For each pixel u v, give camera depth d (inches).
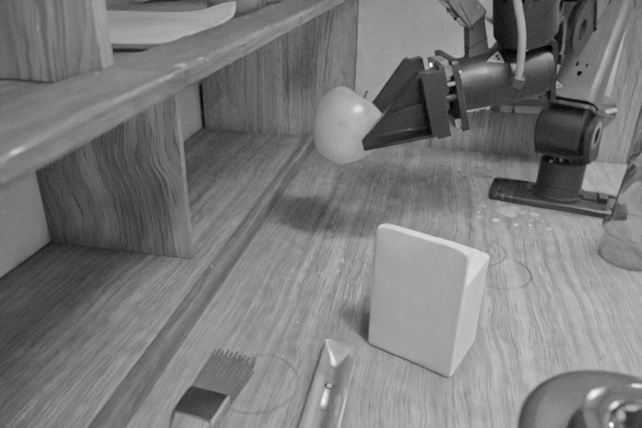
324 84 41.29
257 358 20.34
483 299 23.95
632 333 22.02
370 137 22.84
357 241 28.37
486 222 30.54
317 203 32.38
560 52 23.11
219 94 43.36
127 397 17.16
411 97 22.21
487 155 40.17
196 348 20.78
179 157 24.25
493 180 34.89
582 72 29.62
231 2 23.90
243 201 32.46
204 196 33.00
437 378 19.57
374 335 20.77
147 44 17.13
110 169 25.27
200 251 27.21
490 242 28.51
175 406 17.46
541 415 10.01
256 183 34.88
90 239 27.24
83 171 25.62
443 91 21.25
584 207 31.53
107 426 16.16
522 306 23.53
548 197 32.01
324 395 18.20
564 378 10.87
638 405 9.62
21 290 23.98
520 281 25.27
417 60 24.79
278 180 32.53
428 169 37.51
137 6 27.58
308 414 17.46
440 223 30.34
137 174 25.08
